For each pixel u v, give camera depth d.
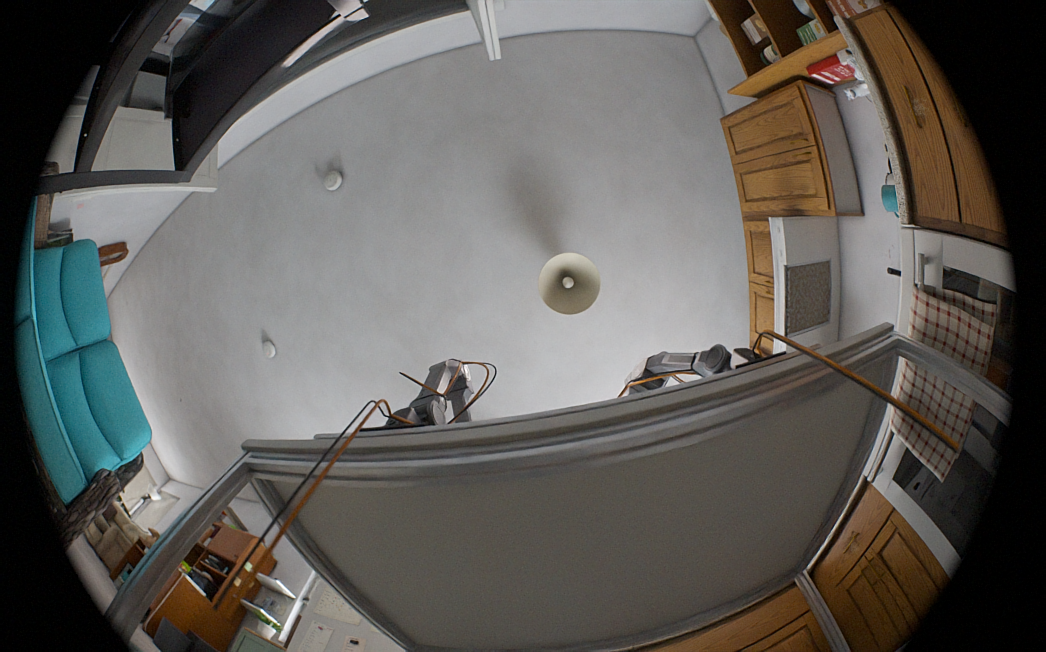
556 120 1.657
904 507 0.272
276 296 1.985
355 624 0.849
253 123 1.402
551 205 1.809
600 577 0.509
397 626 0.632
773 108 0.873
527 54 1.518
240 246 1.873
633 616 0.582
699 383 0.444
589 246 1.871
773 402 0.352
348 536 0.493
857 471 0.420
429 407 0.607
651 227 1.824
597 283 1.729
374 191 1.790
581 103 1.616
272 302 1.998
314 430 2.297
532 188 1.783
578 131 1.673
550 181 1.769
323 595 0.987
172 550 0.178
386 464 0.392
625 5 1.120
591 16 1.272
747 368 0.441
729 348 2.028
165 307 2.025
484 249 1.890
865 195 0.712
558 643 0.636
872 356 0.330
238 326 2.059
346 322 2.030
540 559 0.487
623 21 1.310
